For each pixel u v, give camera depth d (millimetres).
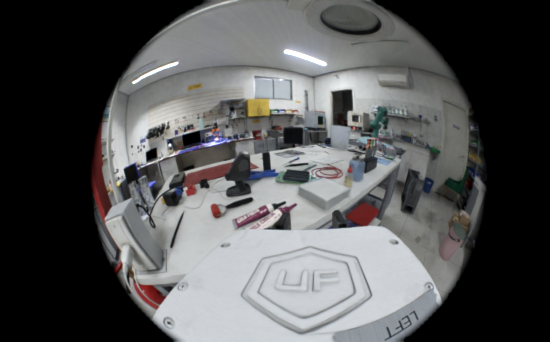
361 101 2706
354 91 2748
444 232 716
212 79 2155
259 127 3322
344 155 856
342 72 2745
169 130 1997
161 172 1749
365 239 53
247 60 2161
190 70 1696
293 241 61
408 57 830
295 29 1089
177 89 1734
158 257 132
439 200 1344
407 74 1325
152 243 134
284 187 454
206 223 280
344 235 61
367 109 2661
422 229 966
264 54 1987
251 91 2833
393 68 1539
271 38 1356
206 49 1177
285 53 2015
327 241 58
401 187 2004
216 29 708
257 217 293
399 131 2158
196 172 634
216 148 2802
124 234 65
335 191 352
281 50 1864
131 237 77
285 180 482
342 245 52
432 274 390
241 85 2627
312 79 3647
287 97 3490
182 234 231
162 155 1925
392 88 1864
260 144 2981
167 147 1941
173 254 171
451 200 1185
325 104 3699
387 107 2194
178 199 327
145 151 1712
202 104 2277
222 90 2420
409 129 1921
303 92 3658
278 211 293
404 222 1181
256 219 293
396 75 1492
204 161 2720
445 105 839
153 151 1757
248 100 2683
